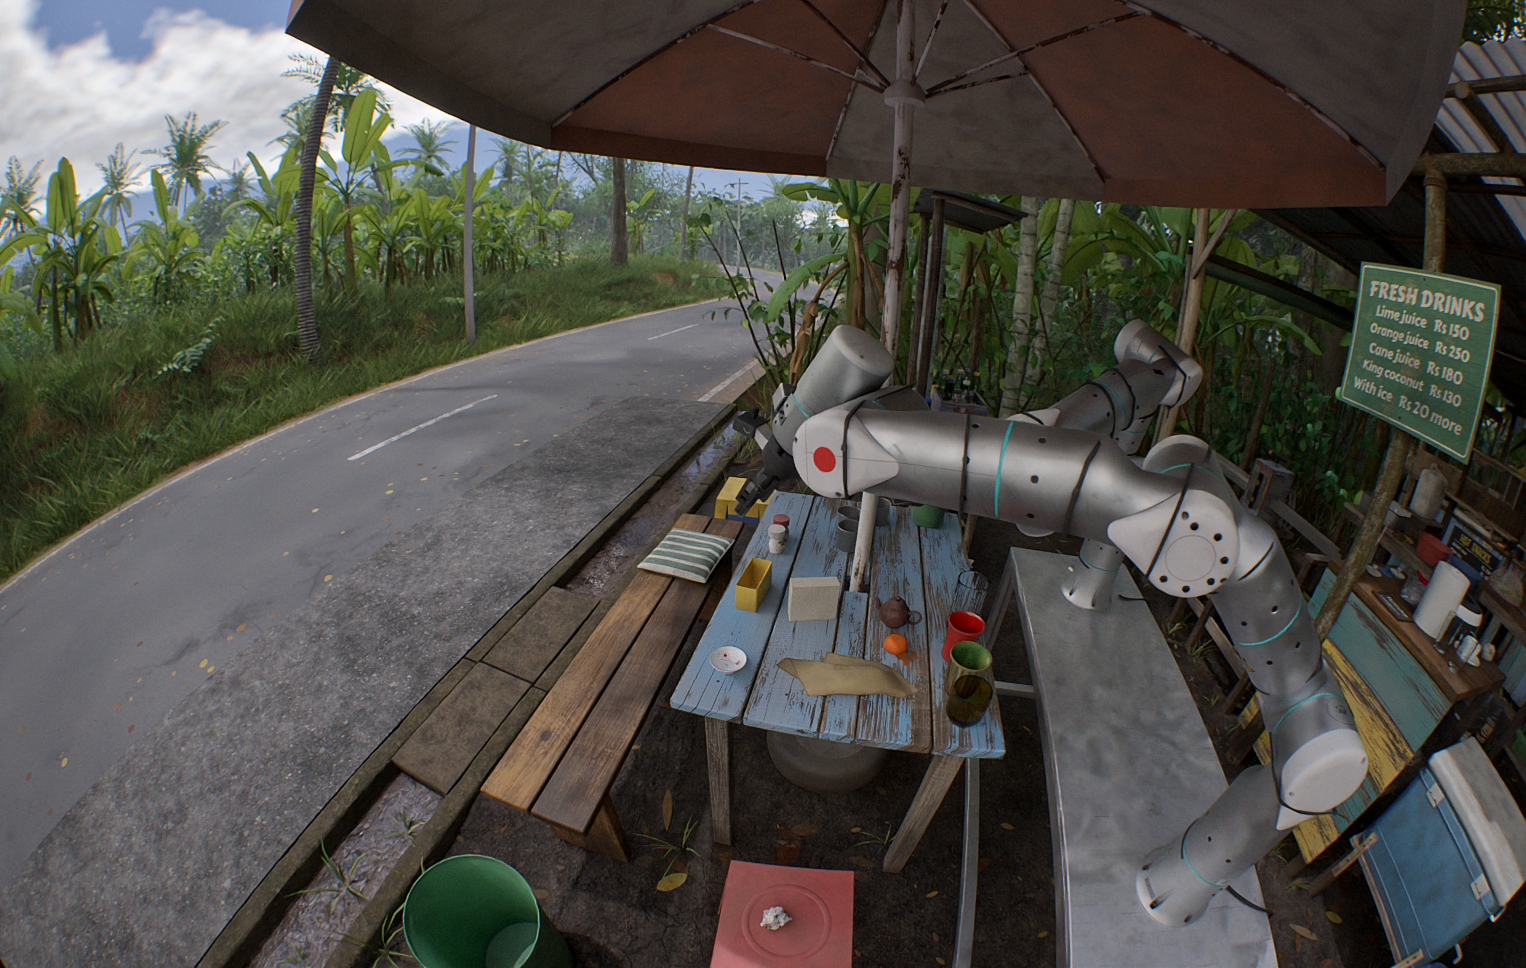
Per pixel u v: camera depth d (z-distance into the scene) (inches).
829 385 25.70
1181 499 12.83
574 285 553.86
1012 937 34.92
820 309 155.25
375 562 87.16
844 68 45.94
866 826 50.52
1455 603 18.65
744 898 29.35
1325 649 37.09
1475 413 14.84
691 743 61.72
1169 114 29.69
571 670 50.21
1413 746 17.36
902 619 43.10
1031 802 51.33
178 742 33.61
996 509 18.11
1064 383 188.76
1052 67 34.74
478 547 97.07
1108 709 33.11
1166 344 29.27
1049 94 40.36
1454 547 55.37
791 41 40.00
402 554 91.25
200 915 15.70
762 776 57.41
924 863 45.28
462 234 498.24
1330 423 104.70
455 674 64.03
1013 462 17.10
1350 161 16.22
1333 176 18.90
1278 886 27.67
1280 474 59.12
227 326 186.74
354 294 285.76
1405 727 19.57
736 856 46.64
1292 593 13.02
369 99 211.50
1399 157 9.69
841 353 24.64
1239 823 13.77
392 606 75.62
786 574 51.65
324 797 38.88
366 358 282.53
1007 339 125.13
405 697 57.78
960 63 40.15
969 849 42.00
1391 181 12.29
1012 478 17.11
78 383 83.56
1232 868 13.42
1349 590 34.52
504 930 33.65
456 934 27.83
